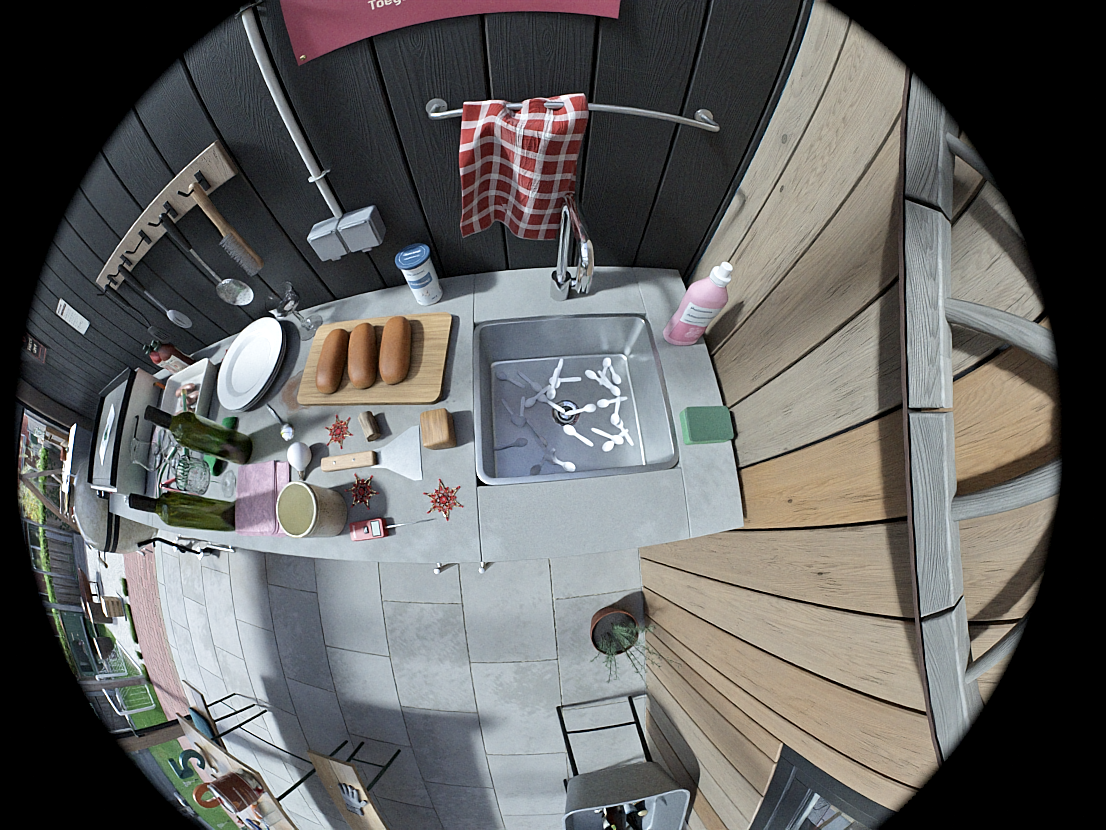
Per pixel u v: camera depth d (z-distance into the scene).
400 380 0.562
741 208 0.434
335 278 0.589
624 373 0.765
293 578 1.286
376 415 0.572
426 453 0.553
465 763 1.028
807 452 0.398
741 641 0.539
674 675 0.874
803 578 0.385
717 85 0.218
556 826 0.858
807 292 0.345
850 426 0.309
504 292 0.644
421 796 0.919
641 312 0.632
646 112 0.261
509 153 0.321
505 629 1.258
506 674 1.196
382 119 0.275
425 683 1.170
